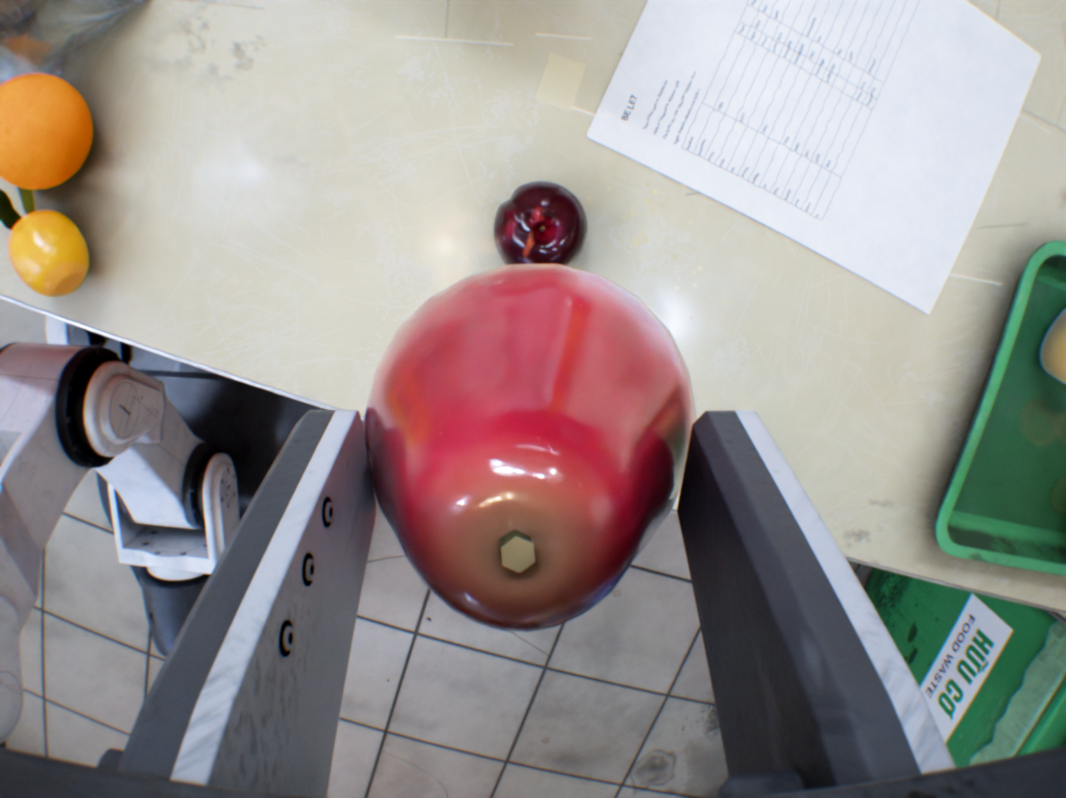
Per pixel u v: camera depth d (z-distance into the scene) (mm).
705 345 455
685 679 1467
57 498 645
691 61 412
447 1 400
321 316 442
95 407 665
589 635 1431
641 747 1511
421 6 400
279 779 56
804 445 474
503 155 423
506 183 427
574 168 426
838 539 492
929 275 448
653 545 1386
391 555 1372
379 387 100
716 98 418
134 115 406
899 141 427
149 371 1080
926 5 405
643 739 1504
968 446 450
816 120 422
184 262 430
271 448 1136
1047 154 431
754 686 64
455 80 411
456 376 83
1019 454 479
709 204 434
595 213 433
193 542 1046
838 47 412
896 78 417
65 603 1384
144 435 778
